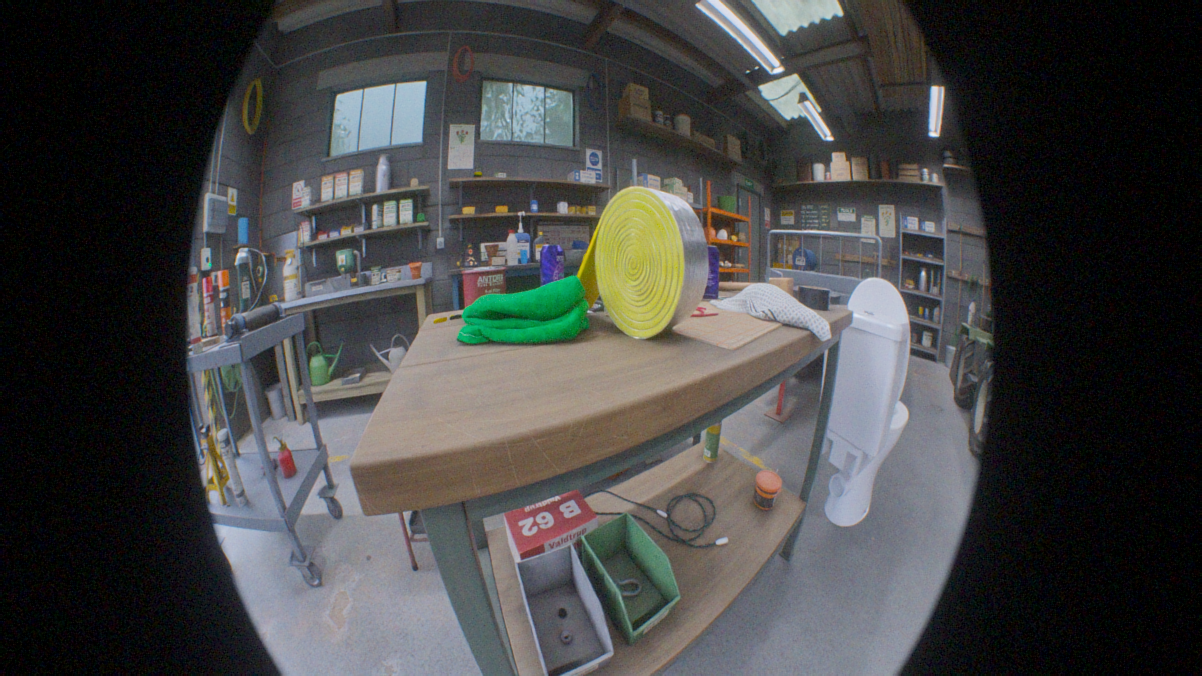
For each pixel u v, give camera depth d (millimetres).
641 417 235
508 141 2663
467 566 208
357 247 2101
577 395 242
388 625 588
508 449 184
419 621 647
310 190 1622
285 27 960
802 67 2293
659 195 347
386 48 1837
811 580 685
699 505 875
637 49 3191
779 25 2134
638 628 474
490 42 2364
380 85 1984
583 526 703
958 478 549
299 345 785
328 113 1688
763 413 1899
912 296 2592
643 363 312
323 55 1448
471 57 2281
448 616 698
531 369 302
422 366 307
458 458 167
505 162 2702
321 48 1407
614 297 433
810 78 2859
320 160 1728
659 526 815
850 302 868
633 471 1264
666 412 249
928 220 2100
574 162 3060
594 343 391
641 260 382
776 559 830
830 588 616
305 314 1870
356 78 1746
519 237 2513
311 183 1717
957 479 551
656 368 296
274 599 385
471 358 337
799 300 702
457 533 201
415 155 2251
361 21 1585
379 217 2051
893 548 578
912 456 951
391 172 2160
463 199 2563
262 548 514
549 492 239
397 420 189
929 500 620
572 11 2567
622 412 225
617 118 3218
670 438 303
